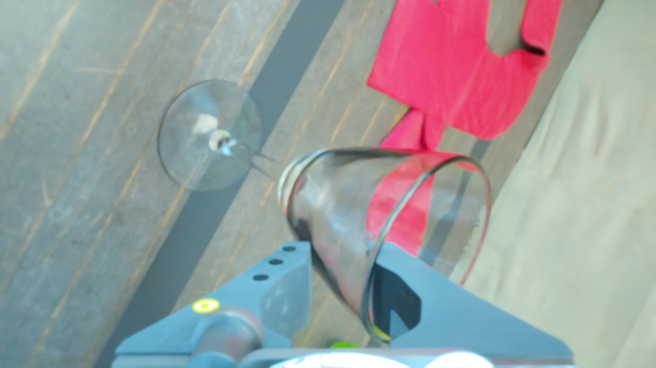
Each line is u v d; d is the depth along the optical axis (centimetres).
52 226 24.3
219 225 31.8
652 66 56.5
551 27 54.5
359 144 38.8
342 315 46.1
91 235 25.9
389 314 16.1
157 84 25.5
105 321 28.4
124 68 24.0
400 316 15.4
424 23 38.7
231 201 31.7
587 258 53.6
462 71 43.1
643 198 52.5
